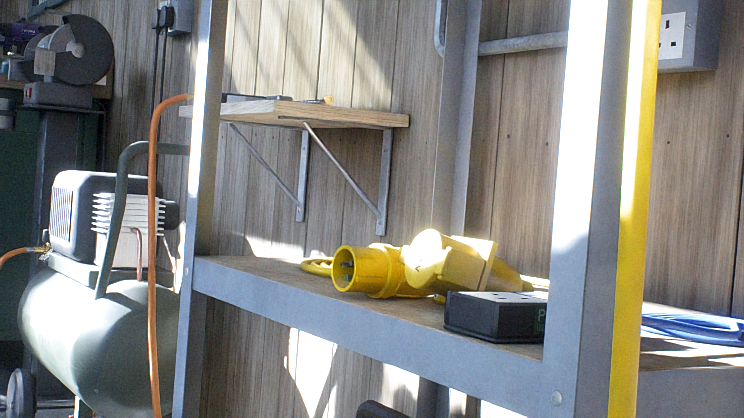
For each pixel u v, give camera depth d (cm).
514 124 141.5
